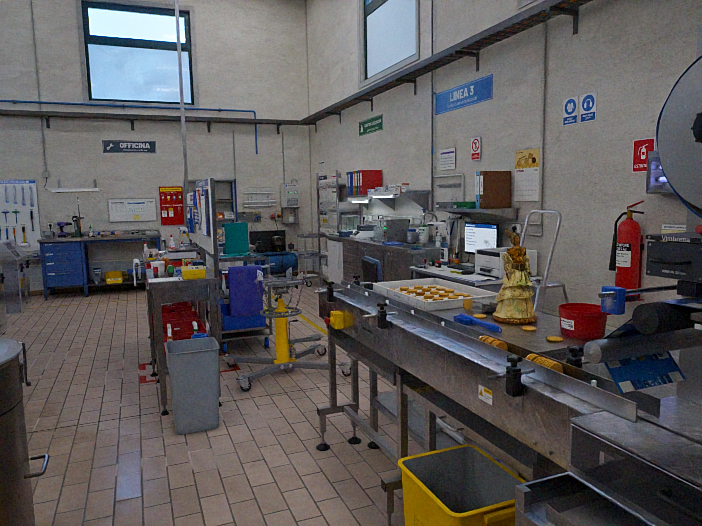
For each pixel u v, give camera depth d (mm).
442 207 5126
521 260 2168
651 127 3376
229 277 4807
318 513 2429
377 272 4444
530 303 2178
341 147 8341
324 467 2844
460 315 2220
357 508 2463
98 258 8671
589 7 3762
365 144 7485
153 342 4381
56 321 6491
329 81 8646
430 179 5916
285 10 9360
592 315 1881
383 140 6947
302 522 2364
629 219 3435
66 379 4346
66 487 2694
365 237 6790
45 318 6672
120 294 8303
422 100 5967
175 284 3486
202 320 4296
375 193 6331
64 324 6321
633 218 3540
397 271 5509
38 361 4857
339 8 8054
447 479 1955
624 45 3519
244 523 2365
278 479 2731
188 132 8978
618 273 3479
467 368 1721
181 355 3197
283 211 9729
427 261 5288
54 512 2478
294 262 9468
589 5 3761
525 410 1470
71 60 8235
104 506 2519
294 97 9582
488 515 1565
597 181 3794
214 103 9084
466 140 5237
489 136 4899
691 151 976
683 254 1067
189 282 3518
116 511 2476
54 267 7910
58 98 8224
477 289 2724
